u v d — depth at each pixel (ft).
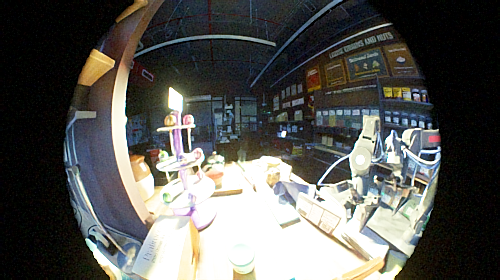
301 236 0.714
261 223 0.929
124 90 0.367
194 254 0.478
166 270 0.198
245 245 0.508
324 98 5.543
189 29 3.661
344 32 2.052
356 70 2.766
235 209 1.139
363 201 0.526
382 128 2.131
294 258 0.516
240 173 2.150
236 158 6.779
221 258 0.539
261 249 0.639
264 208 1.153
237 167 2.477
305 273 0.368
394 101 1.230
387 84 1.422
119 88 0.301
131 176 0.535
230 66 10.889
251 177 1.862
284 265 0.473
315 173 5.190
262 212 1.089
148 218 0.619
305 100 7.422
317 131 5.399
